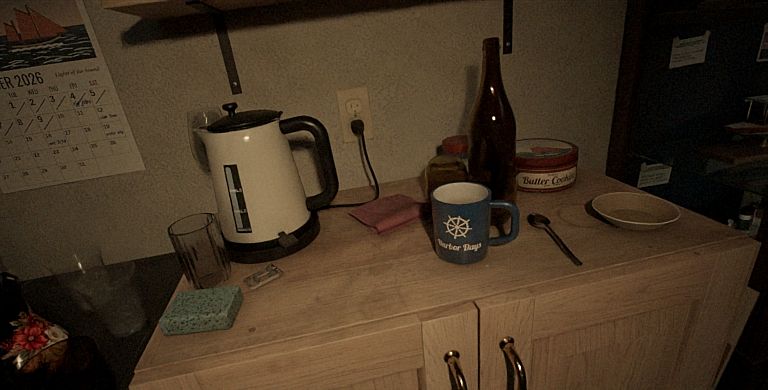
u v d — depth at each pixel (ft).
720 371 2.271
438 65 2.539
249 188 1.809
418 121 2.663
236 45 2.287
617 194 1.933
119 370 1.594
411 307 1.448
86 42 2.135
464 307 1.416
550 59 2.655
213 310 1.453
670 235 1.658
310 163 2.645
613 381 1.713
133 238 2.629
